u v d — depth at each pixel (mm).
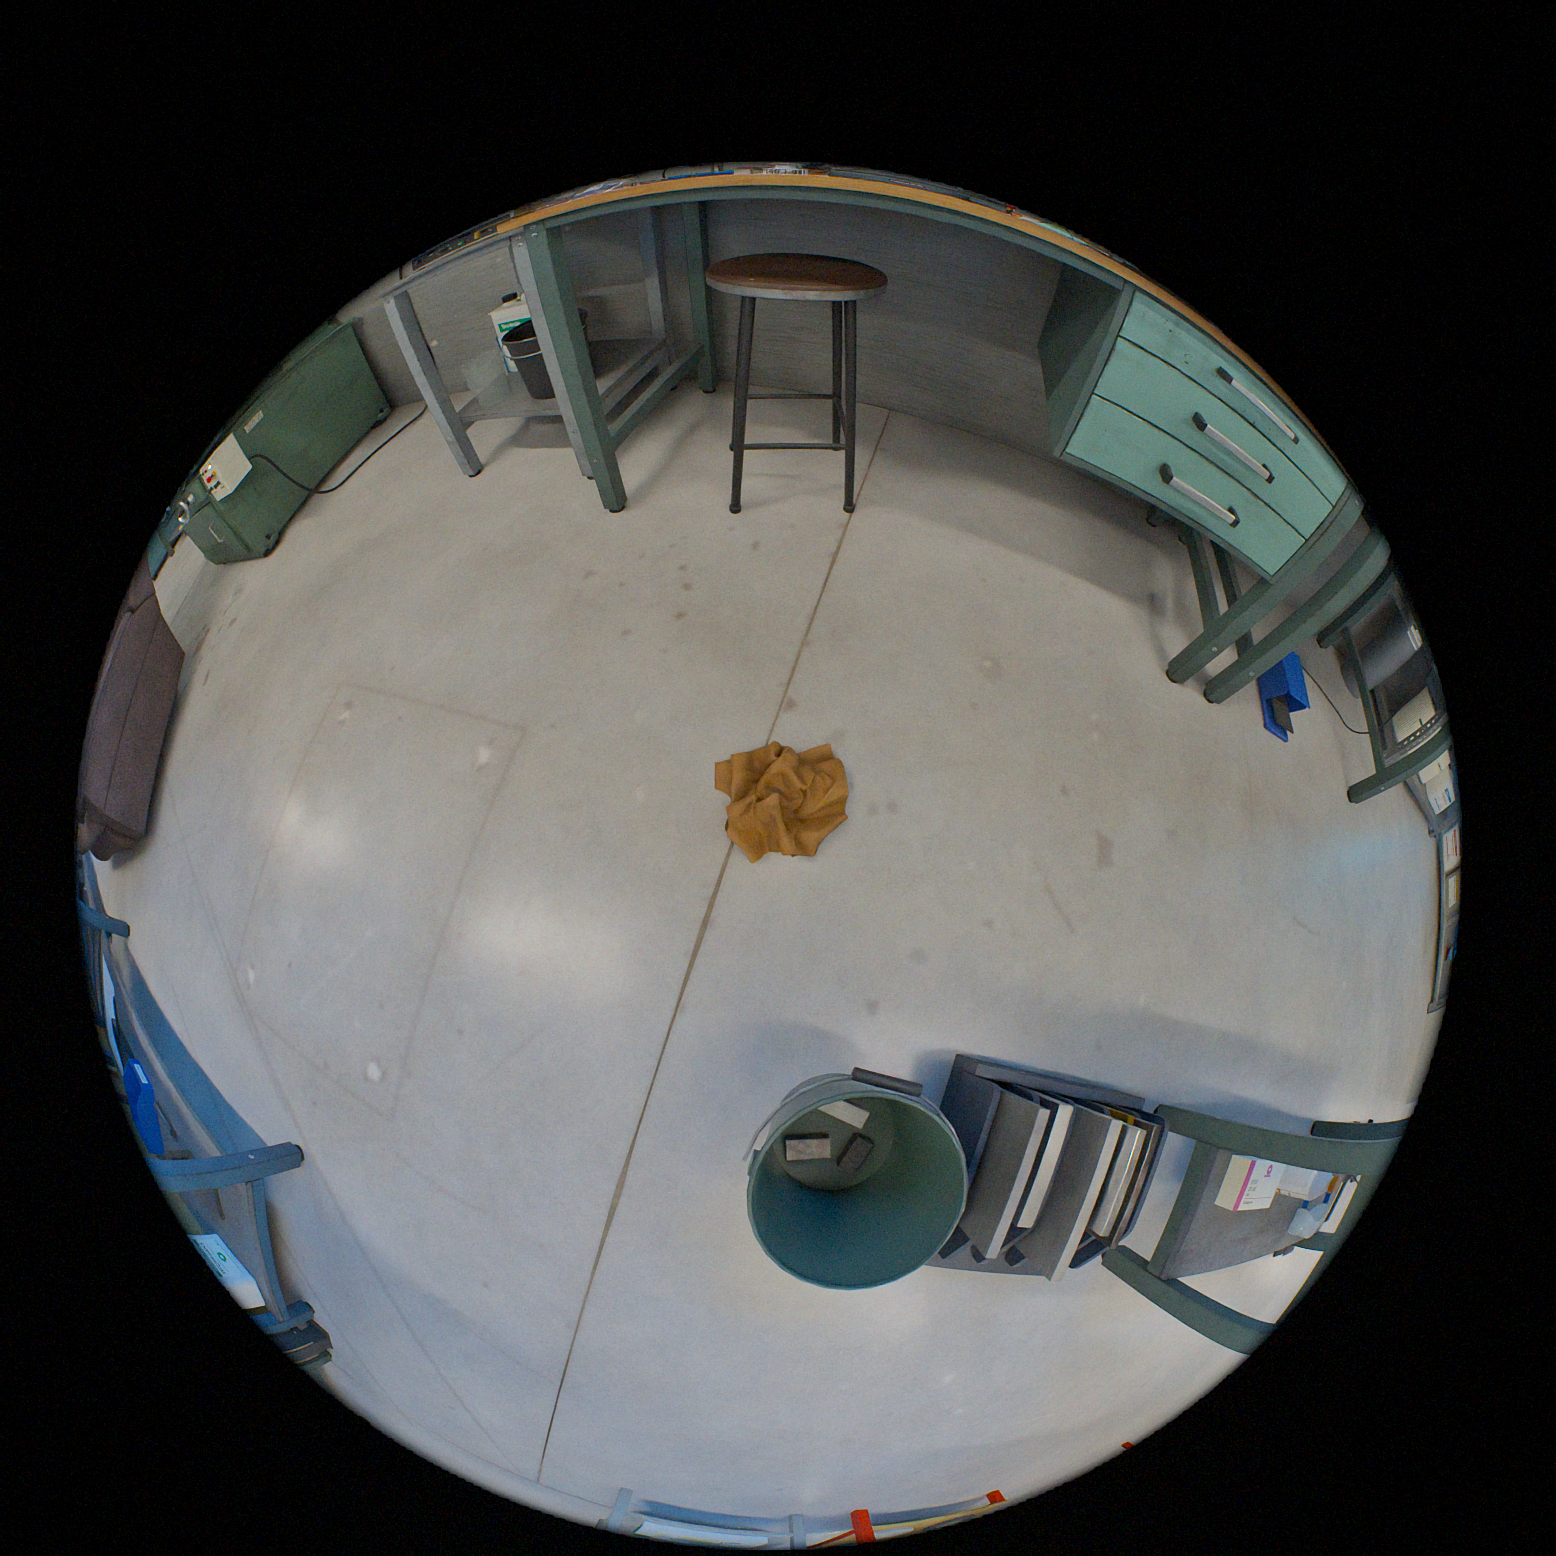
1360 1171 215
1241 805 893
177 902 830
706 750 906
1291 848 871
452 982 811
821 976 820
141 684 690
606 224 578
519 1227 714
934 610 981
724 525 1034
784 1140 755
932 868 860
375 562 1047
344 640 987
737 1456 583
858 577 999
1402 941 801
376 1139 738
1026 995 810
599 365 956
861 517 1043
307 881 849
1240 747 926
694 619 972
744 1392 637
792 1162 746
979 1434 578
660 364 1089
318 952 817
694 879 855
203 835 874
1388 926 816
